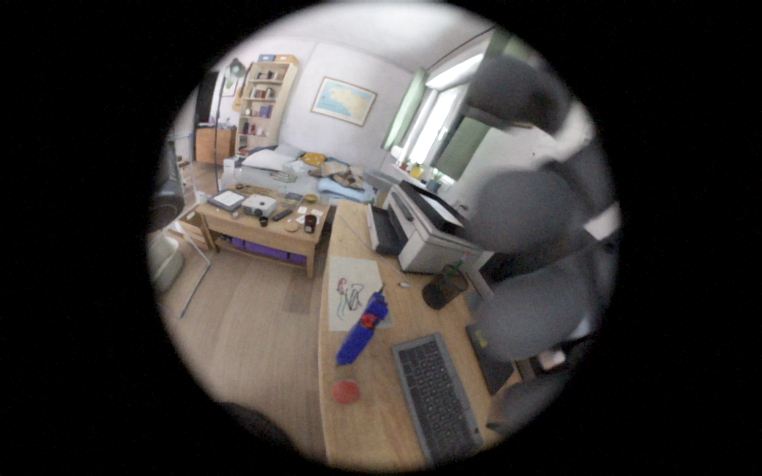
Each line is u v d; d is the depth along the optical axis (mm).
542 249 198
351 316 221
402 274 370
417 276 388
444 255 361
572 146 132
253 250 708
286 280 843
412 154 1547
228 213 524
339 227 419
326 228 1359
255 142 1516
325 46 813
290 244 744
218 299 436
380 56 1092
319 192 1176
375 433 67
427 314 289
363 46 890
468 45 417
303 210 900
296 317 685
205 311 324
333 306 222
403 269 366
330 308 216
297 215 830
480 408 101
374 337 205
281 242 720
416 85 1120
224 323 375
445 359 188
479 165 562
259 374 309
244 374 257
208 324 294
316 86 1286
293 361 470
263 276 759
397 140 1620
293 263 868
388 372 158
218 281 506
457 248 354
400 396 126
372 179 704
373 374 149
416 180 1096
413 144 1568
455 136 451
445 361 184
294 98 1311
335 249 340
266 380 306
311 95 1366
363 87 1463
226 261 636
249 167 996
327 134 1868
